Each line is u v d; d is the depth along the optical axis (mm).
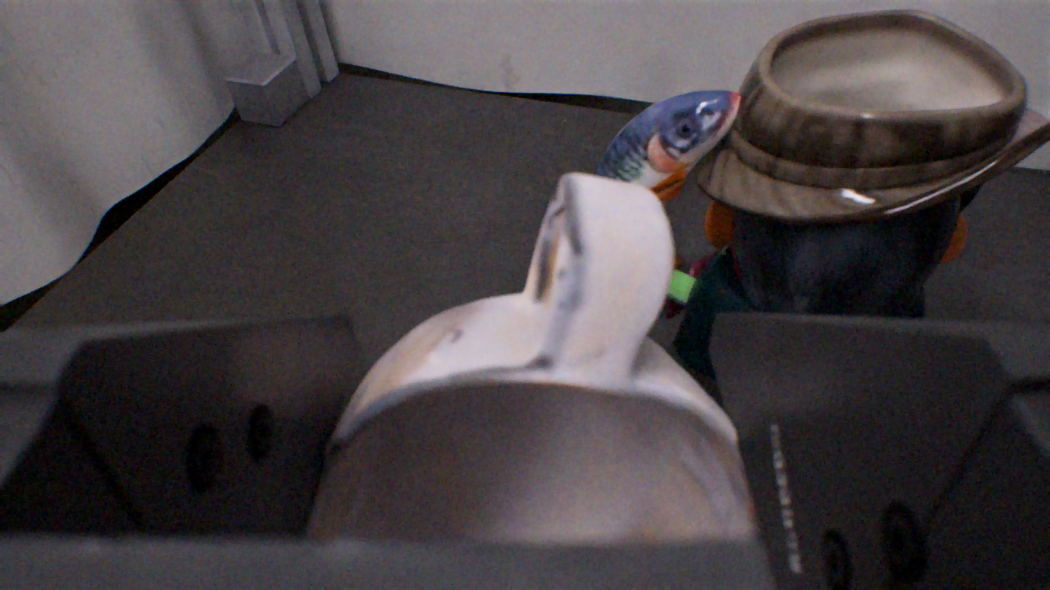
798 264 249
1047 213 387
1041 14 355
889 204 219
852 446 84
